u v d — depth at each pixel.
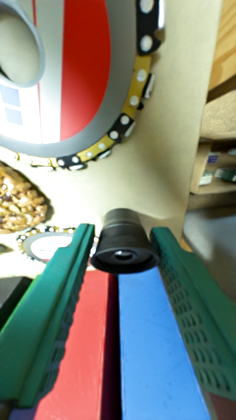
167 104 0.059
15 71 0.052
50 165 0.075
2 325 0.161
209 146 0.352
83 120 0.060
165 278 0.061
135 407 0.085
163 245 0.067
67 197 0.097
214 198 0.648
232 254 0.442
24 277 0.206
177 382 0.091
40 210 0.094
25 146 0.068
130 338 0.116
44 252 0.147
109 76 0.050
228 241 0.496
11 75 0.053
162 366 0.098
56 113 0.058
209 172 0.479
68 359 0.111
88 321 0.134
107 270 0.076
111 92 0.053
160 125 0.065
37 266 0.183
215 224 0.600
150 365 0.100
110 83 0.052
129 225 0.077
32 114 0.058
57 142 0.067
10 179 0.075
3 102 0.055
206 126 0.430
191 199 0.651
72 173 0.083
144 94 0.056
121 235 0.067
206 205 0.681
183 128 0.066
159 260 0.065
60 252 0.055
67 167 0.080
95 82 0.051
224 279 0.373
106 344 0.120
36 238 0.127
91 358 0.109
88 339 0.120
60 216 0.111
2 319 0.163
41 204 0.096
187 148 0.073
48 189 0.092
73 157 0.072
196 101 0.059
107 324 0.134
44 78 0.050
